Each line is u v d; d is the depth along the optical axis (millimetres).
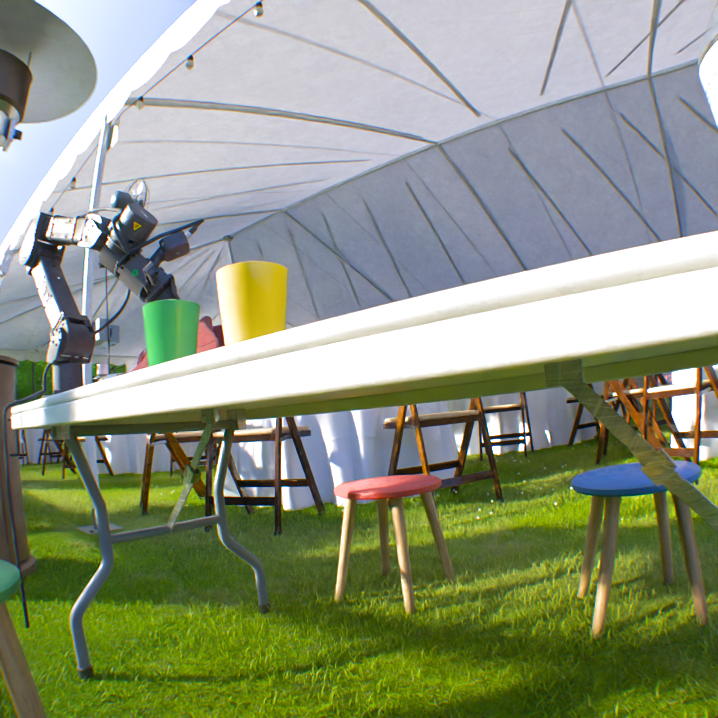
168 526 926
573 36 3205
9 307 6925
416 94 4050
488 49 3259
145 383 409
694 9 2928
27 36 1435
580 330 193
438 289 9835
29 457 6812
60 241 808
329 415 2614
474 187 7002
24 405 693
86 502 2911
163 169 3980
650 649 640
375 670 765
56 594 1100
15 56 1407
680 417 2608
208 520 1009
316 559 1522
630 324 180
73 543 1740
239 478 2421
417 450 2666
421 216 7790
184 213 5935
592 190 6552
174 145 3532
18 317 8104
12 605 990
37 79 1650
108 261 709
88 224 727
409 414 2718
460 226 7890
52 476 4721
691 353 632
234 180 5224
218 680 729
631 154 5709
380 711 623
